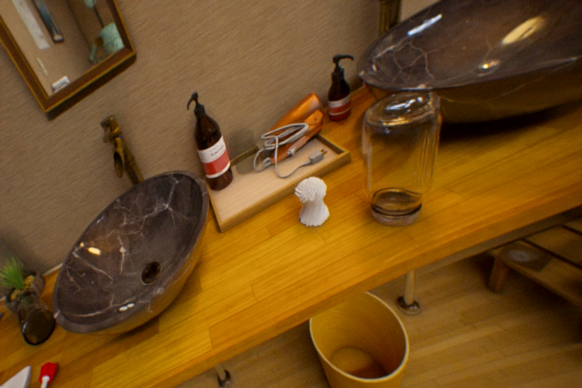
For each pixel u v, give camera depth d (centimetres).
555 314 92.2
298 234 56.3
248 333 46.5
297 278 49.3
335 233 52.2
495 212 42.5
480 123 50.3
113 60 69.8
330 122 79.6
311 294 46.0
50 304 82.6
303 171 68.8
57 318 50.7
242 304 51.0
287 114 76.1
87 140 79.4
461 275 108.1
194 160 87.0
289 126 74.6
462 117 48.5
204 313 53.7
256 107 82.3
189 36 71.4
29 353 71.0
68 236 92.6
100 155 81.9
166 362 50.1
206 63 74.9
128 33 67.3
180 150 84.8
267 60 76.8
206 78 76.6
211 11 69.7
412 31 68.3
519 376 85.9
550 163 44.5
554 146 46.1
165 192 74.1
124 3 66.4
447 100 46.2
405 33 68.6
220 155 75.8
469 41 63.9
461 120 49.5
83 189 85.9
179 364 48.5
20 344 75.6
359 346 103.2
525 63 56.4
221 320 50.8
